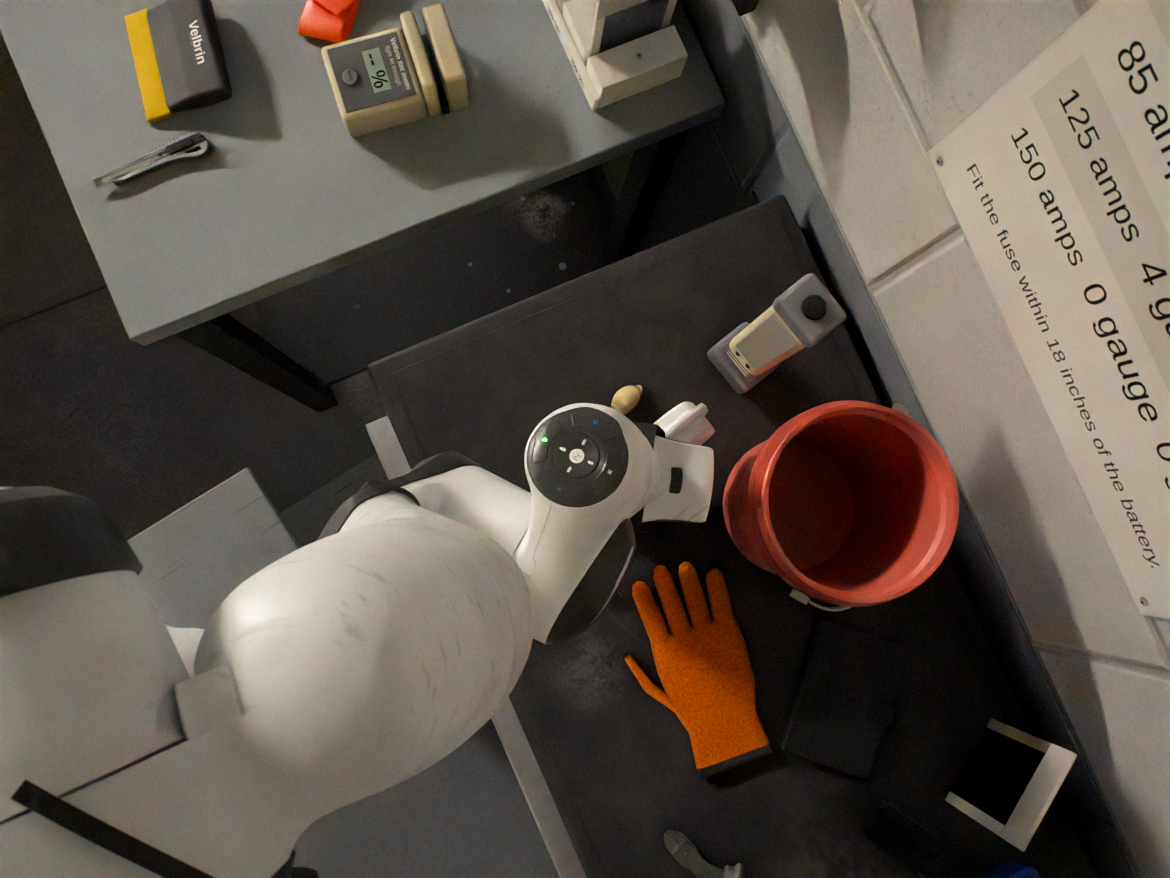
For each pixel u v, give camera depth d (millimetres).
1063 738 933
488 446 922
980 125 653
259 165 1009
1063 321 656
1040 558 831
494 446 923
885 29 722
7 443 1822
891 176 802
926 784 929
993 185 667
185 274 992
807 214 994
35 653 268
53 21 1004
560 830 942
